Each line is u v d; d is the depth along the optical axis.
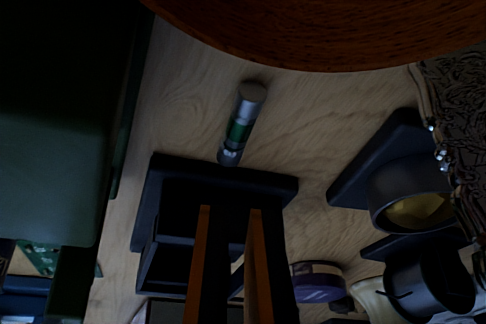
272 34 0.100
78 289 0.167
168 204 0.214
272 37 0.100
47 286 0.400
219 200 0.225
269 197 0.236
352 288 0.422
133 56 0.144
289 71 0.171
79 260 0.174
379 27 0.102
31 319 0.407
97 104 0.091
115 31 0.106
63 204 0.116
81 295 0.166
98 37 0.103
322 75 0.173
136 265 0.376
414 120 0.186
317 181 0.248
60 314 0.160
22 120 0.085
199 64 0.168
